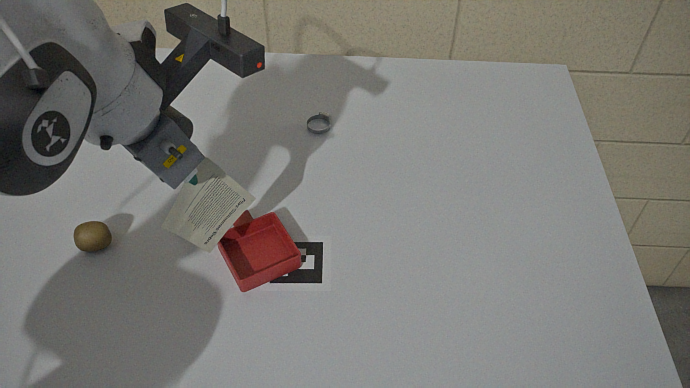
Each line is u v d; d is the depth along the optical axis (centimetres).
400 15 121.5
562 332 75.5
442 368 71.9
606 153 147.0
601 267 82.8
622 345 74.3
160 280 80.5
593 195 92.6
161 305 77.7
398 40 125.8
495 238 86.3
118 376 70.7
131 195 91.5
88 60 44.1
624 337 75.1
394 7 120.2
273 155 98.2
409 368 71.9
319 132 101.8
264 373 71.2
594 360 72.9
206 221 72.3
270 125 103.6
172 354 72.8
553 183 94.3
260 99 108.7
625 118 138.6
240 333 75.0
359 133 102.3
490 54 127.4
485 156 98.6
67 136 41.4
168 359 72.4
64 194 91.5
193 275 81.1
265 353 73.1
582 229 87.7
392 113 106.3
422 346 74.0
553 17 120.2
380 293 79.4
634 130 141.1
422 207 90.4
